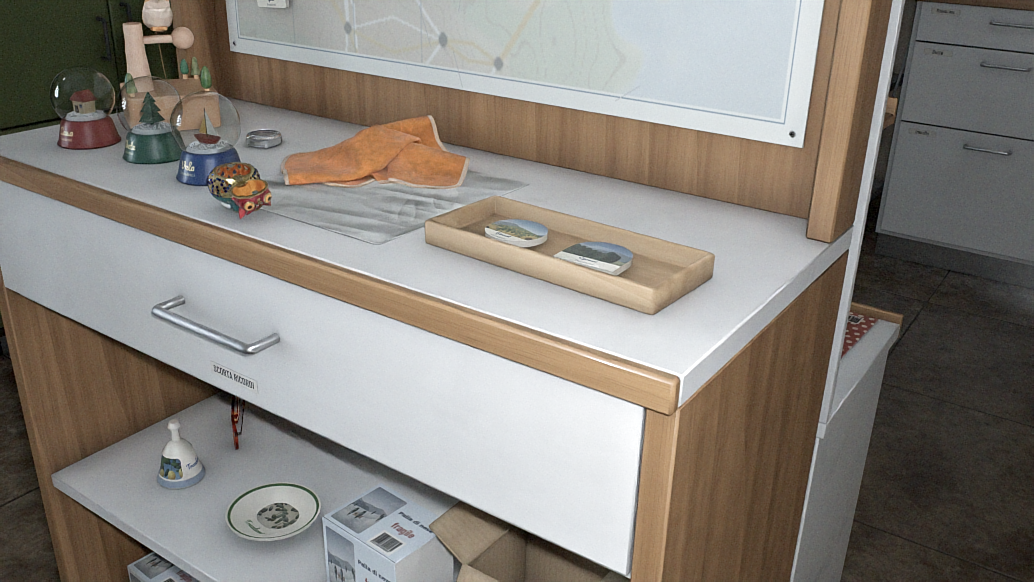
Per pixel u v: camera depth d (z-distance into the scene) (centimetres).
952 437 215.1
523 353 66.9
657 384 60.9
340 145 100.6
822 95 86.1
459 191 96.3
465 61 108.4
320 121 123.4
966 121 287.9
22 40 221.9
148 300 96.7
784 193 91.3
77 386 128.3
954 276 307.1
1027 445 212.5
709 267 75.2
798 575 112.5
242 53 131.0
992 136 284.9
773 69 87.7
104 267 99.9
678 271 76.3
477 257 78.8
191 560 112.6
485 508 76.4
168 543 115.4
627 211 91.8
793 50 86.1
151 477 128.1
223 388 93.7
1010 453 209.3
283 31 124.3
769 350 76.4
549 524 72.6
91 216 98.1
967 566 173.4
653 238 78.6
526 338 66.3
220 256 84.7
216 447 135.3
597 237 82.0
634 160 99.9
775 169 91.1
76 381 127.9
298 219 87.0
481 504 76.5
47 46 227.3
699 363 63.0
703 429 67.3
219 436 138.0
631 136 99.2
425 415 77.0
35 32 224.0
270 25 125.4
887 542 179.5
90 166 102.0
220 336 84.8
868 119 84.6
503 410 71.6
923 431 217.2
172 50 256.5
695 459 67.5
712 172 95.1
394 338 76.2
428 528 103.0
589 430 67.2
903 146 301.3
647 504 66.2
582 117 102.0
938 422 221.1
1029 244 288.5
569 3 98.1
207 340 92.6
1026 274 298.5
